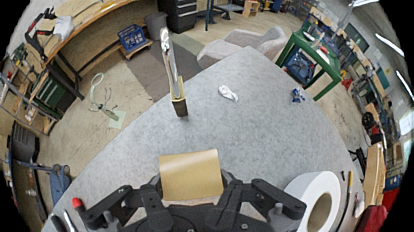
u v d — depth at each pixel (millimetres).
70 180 716
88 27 904
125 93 1238
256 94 231
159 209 51
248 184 94
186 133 193
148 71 1382
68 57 918
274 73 263
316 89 1462
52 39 453
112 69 1414
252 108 217
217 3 2265
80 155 881
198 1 1937
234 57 275
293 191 131
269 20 2561
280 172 169
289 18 3334
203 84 234
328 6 2010
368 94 1681
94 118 1086
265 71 263
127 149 175
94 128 1036
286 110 220
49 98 682
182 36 1744
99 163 158
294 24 2986
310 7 2898
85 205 114
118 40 1487
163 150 180
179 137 190
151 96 1230
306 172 166
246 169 172
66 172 695
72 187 122
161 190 104
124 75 1357
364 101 1747
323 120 217
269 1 2605
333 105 1367
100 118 1092
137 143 181
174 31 1785
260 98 228
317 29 922
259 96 230
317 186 108
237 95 227
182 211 58
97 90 1253
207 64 770
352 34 1840
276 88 243
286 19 3093
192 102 216
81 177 138
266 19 2560
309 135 199
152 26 1423
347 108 1398
